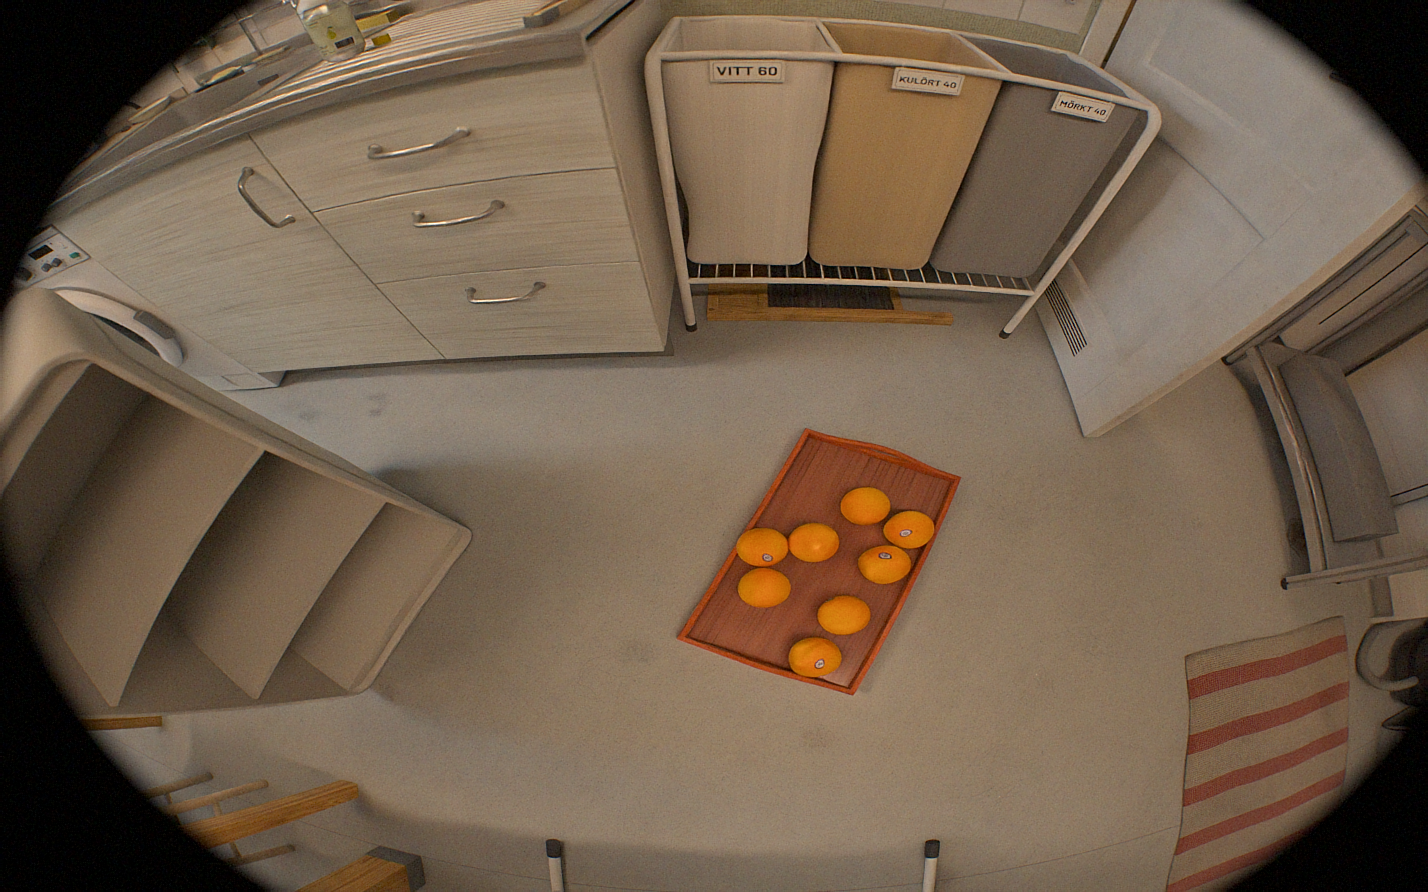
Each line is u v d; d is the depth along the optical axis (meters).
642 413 1.155
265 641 0.606
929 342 1.253
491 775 0.774
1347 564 0.799
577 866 0.680
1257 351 1.112
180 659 0.513
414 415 1.155
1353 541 0.826
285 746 0.751
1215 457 1.102
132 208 0.465
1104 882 0.606
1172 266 0.765
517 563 0.993
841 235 0.958
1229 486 1.063
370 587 0.900
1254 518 1.018
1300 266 0.482
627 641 0.924
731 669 0.900
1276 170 0.462
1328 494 0.873
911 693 0.872
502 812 0.733
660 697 0.872
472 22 0.471
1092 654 0.890
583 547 1.012
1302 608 0.892
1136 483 1.072
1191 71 0.526
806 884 0.668
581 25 0.372
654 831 0.731
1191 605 0.925
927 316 1.256
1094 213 0.793
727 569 0.949
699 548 1.014
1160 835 0.652
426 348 1.036
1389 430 0.858
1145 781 0.732
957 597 0.962
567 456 1.106
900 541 0.929
